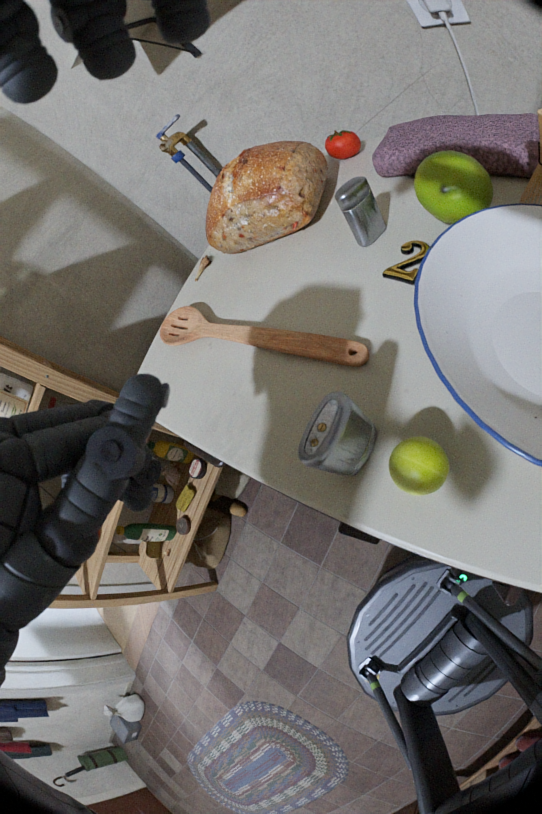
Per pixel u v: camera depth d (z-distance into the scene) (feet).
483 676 0.880
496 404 0.332
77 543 0.200
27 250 1.857
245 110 1.219
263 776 1.328
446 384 0.336
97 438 0.235
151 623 3.922
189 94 1.122
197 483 3.256
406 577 1.720
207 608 3.470
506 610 1.093
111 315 2.783
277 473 0.619
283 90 1.003
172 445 3.202
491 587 1.268
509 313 0.400
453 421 0.434
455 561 0.337
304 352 0.666
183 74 0.943
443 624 1.291
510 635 0.723
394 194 0.735
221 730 2.163
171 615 3.769
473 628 1.024
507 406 0.334
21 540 0.172
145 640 3.819
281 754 1.569
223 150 1.635
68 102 1.072
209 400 0.863
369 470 0.499
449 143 0.508
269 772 1.367
